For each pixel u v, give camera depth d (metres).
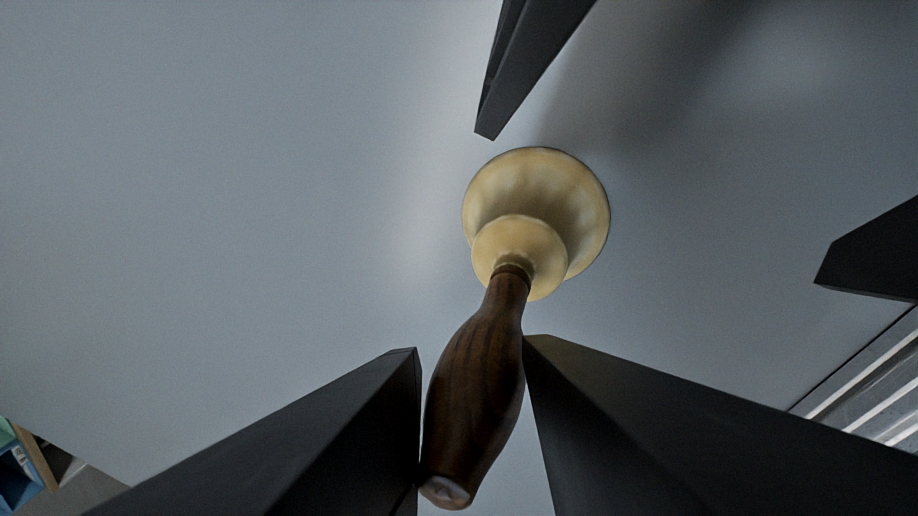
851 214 0.170
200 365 0.385
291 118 0.230
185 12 0.219
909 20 0.139
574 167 0.189
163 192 0.289
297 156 0.241
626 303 0.221
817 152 0.164
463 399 0.087
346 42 0.200
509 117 0.060
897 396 0.171
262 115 0.235
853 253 0.080
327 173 0.240
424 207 0.231
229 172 0.262
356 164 0.231
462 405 0.086
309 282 0.288
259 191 0.262
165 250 0.320
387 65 0.199
